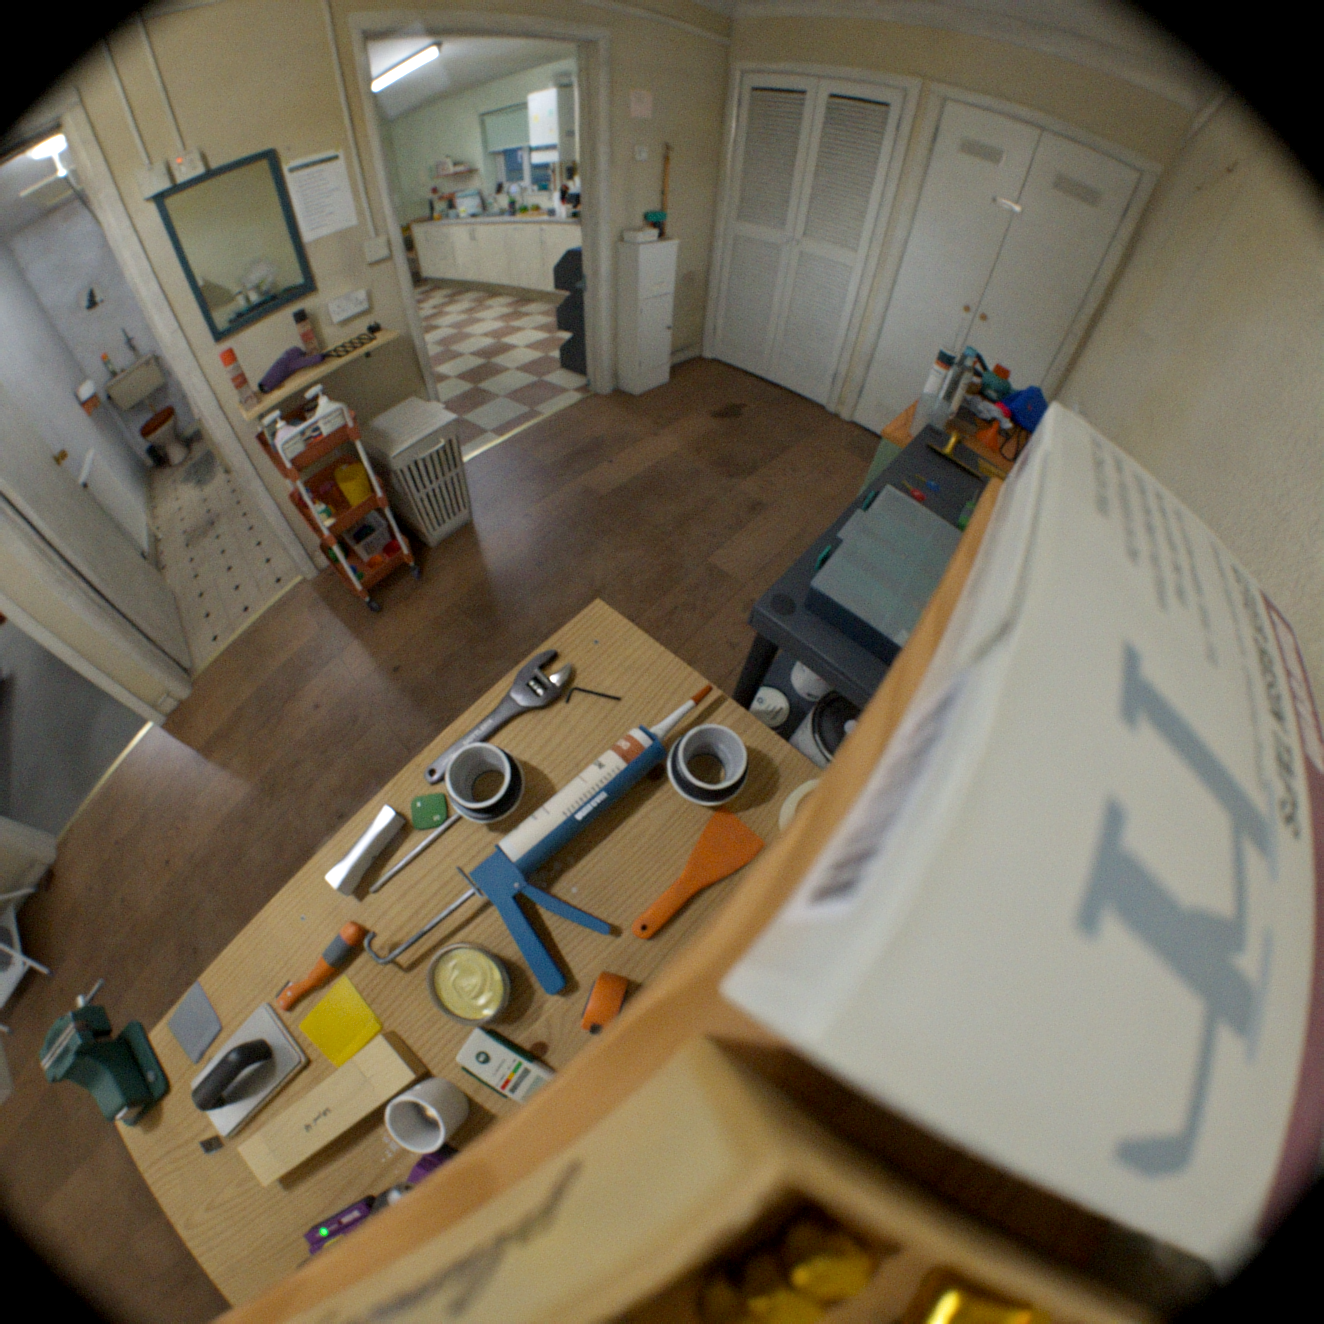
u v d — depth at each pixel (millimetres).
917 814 72
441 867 537
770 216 1806
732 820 577
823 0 607
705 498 2066
